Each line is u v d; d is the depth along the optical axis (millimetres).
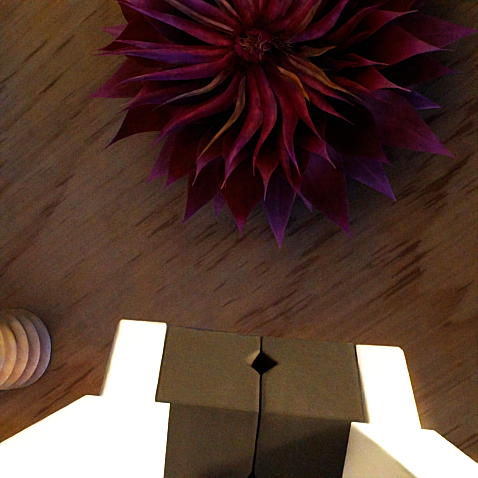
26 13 299
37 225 294
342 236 264
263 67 247
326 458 102
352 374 108
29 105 297
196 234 277
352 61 241
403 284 258
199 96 256
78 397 286
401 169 260
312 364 109
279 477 103
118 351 107
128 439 95
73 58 293
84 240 288
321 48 247
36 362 283
